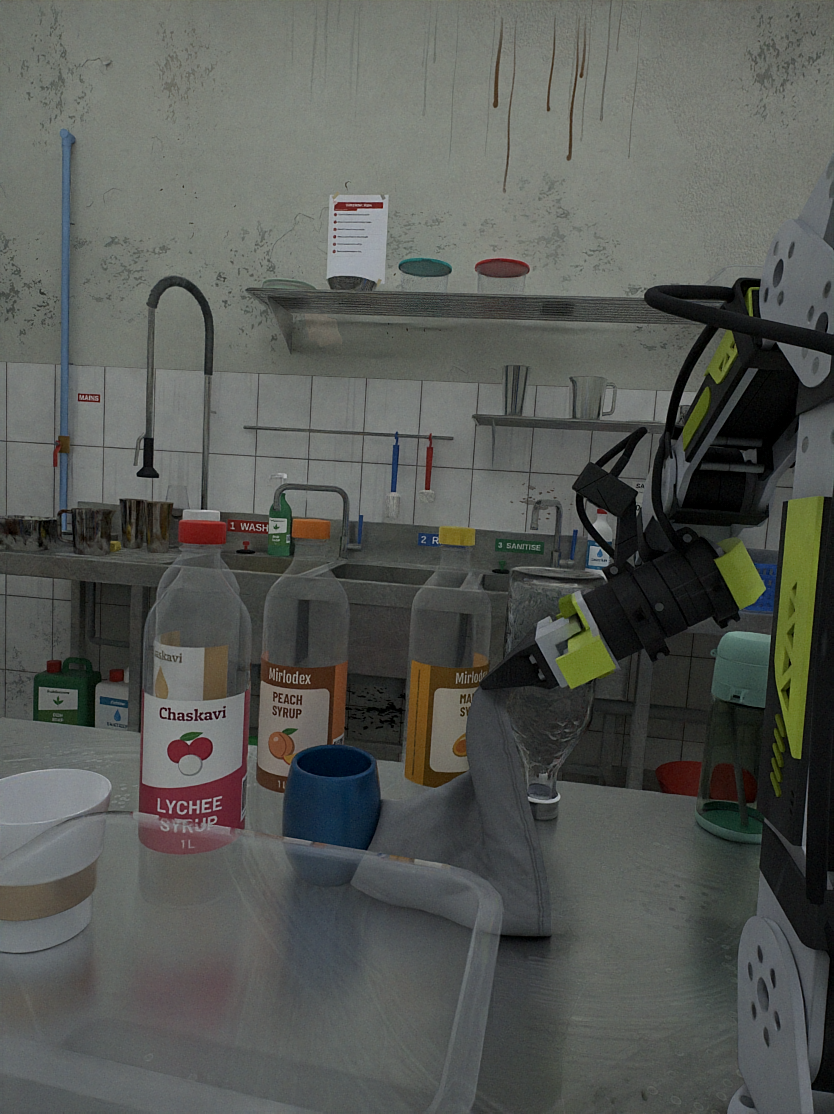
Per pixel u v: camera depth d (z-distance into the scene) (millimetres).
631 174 2368
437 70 2423
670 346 2400
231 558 2514
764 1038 281
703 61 2308
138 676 2123
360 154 2484
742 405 445
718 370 399
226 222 2571
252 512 2651
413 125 2450
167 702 517
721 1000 477
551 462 2484
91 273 2658
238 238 2570
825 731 239
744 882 628
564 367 2453
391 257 2501
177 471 2677
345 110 2477
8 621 2832
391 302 2336
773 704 297
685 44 2311
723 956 524
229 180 2555
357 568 2453
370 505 2587
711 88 2312
